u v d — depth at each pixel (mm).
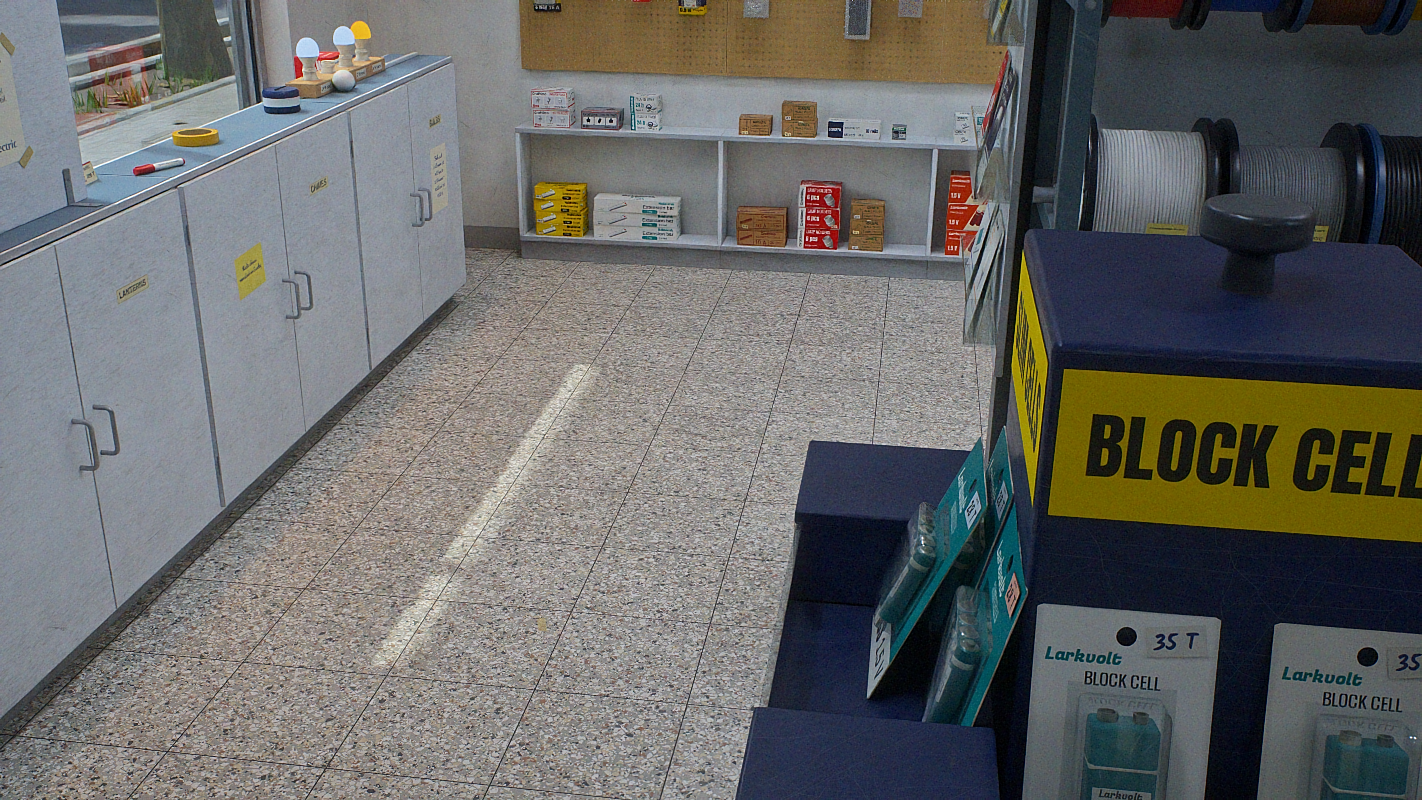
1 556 2441
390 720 2611
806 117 5138
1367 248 636
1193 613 544
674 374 4321
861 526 748
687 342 4598
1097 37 2018
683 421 3971
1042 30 2501
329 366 3793
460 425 3929
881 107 5204
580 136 5417
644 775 2464
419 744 2542
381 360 4171
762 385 4240
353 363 3959
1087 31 2017
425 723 2603
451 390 4178
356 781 2441
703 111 5309
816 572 763
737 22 5146
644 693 2701
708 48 5197
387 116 4093
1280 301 561
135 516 2867
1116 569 542
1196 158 2193
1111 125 2544
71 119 2712
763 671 2777
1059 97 2491
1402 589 527
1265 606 538
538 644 2862
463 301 4985
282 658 2805
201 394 3106
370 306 4057
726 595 3056
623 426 3933
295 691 2697
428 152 4459
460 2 5294
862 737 560
